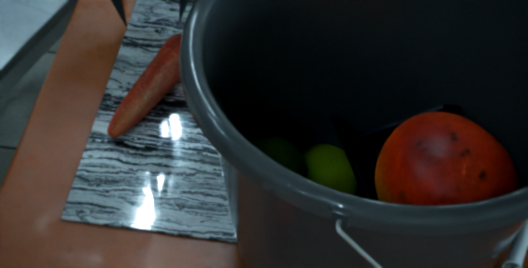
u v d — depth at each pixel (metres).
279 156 0.929
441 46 0.977
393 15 0.974
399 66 1.006
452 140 0.855
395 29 0.983
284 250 0.823
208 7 0.842
